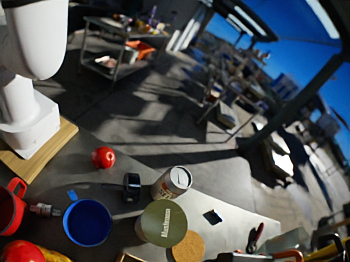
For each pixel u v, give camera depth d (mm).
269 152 2734
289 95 10803
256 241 369
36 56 105
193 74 4329
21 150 221
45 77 143
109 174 335
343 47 1015
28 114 208
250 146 2302
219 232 361
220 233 360
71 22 1850
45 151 262
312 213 2476
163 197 308
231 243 348
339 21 845
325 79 1308
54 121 286
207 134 2348
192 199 405
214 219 387
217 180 1743
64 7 98
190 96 3035
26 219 152
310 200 2884
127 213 292
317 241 1817
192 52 7506
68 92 1470
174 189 278
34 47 95
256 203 1787
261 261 267
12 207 156
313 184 3918
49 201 216
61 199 234
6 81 132
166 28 4214
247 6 3118
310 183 3765
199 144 2062
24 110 193
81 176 292
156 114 2040
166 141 1776
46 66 128
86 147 348
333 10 804
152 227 210
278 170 2522
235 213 438
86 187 283
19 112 184
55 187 241
